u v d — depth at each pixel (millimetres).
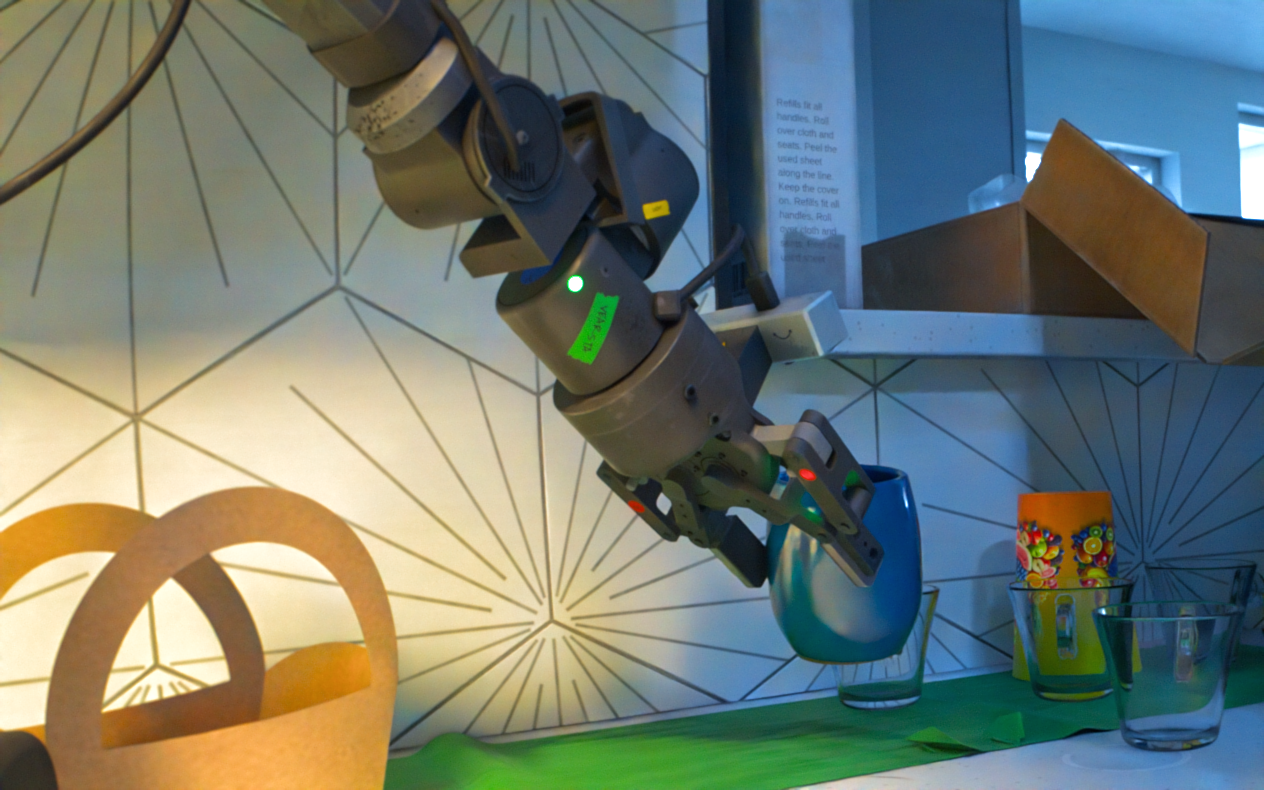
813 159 913
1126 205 865
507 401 812
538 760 752
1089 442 1065
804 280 920
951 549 1004
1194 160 4627
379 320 762
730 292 884
